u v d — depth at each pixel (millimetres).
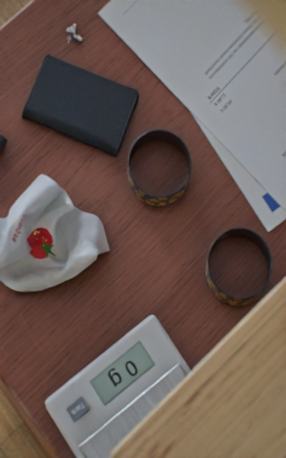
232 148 1067
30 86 1084
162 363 987
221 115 1076
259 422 427
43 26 1102
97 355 1011
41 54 1093
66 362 1008
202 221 1048
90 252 988
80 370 1006
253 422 427
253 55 1095
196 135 1072
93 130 1059
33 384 1002
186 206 1052
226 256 1039
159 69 1088
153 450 423
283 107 1080
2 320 1018
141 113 1078
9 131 1070
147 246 1040
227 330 1019
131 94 1073
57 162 1062
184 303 1026
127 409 971
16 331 1015
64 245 1023
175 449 423
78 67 1080
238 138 1070
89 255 988
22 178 1057
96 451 961
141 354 989
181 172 1062
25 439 1722
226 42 1098
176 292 1028
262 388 430
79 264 993
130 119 1073
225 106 1079
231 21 1104
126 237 1042
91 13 1107
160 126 1074
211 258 1038
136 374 983
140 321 1020
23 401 998
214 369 432
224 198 1055
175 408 428
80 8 1108
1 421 1729
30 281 1010
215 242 1023
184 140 1071
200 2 1110
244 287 1031
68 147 1067
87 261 991
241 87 1085
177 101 1082
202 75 1088
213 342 1016
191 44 1097
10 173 1058
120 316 1021
